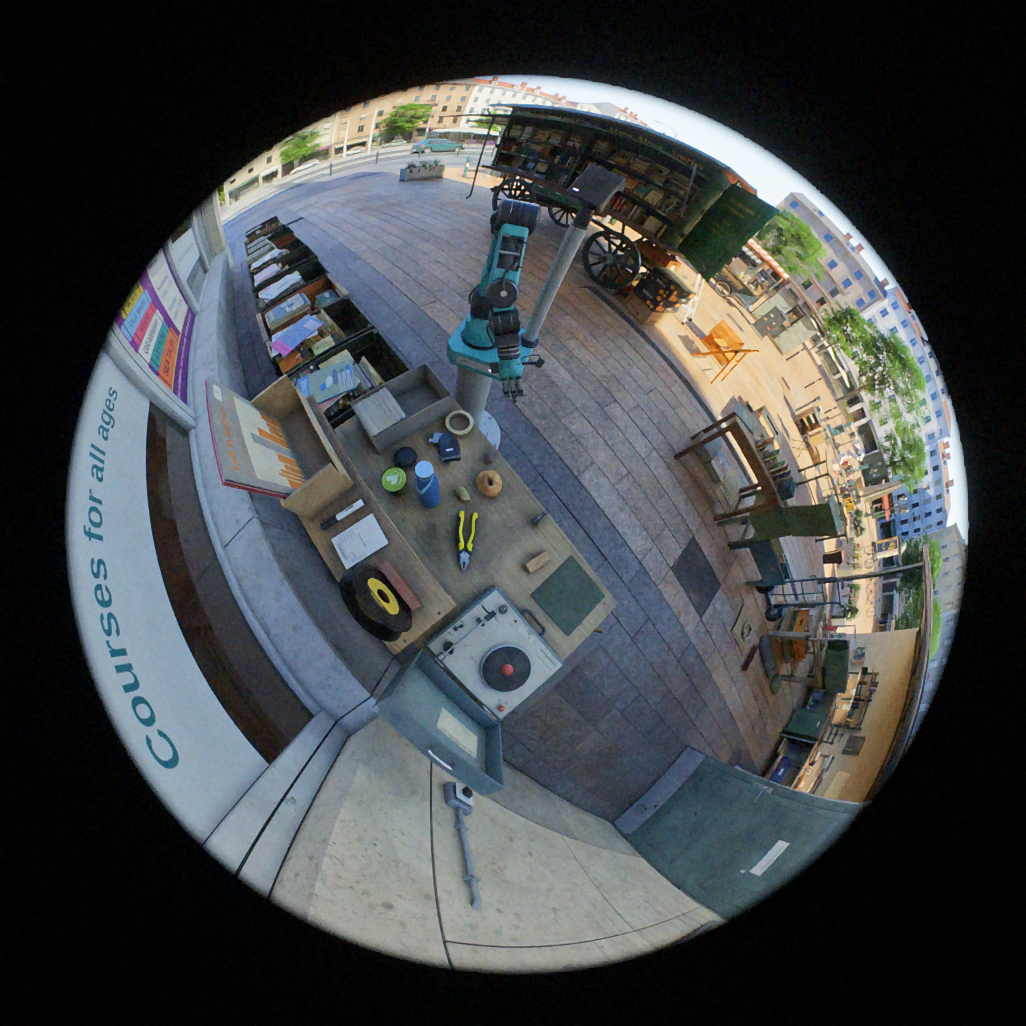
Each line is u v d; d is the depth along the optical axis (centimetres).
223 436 29.7
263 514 95.7
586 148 84.6
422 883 20.4
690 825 94.5
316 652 81.9
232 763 23.2
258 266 87.9
